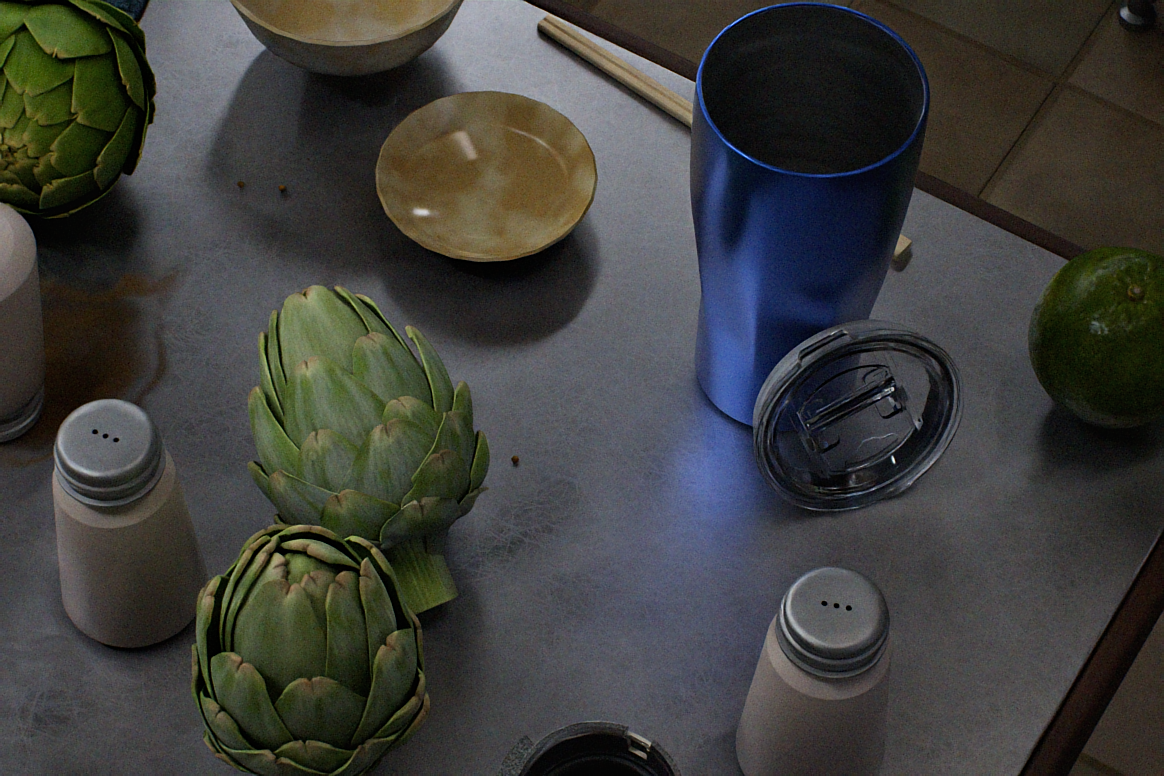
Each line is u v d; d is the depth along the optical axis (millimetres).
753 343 1131
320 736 1005
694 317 1216
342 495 1071
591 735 1018
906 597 1139
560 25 1304
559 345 1205
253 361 1195
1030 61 2548
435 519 1086
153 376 1188
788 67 1108
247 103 1277
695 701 1108
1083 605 1139
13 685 1102
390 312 1212
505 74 1292
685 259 1234
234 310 1210
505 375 1195
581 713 1103
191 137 1264
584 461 1171
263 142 1264
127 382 1186
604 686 1111
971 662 1122
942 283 1231
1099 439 1186
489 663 1115
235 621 1000
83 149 1172
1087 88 2531
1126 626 1136
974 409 1193
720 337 1150
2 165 1158
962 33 2565
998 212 1256
